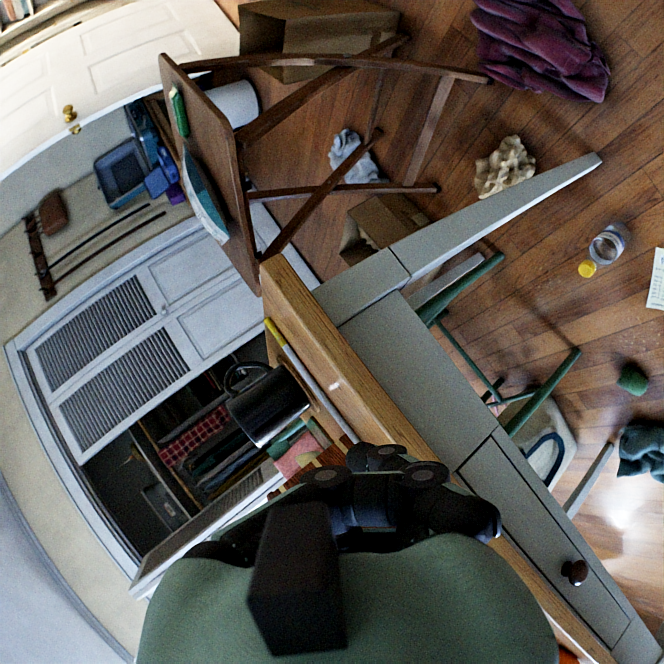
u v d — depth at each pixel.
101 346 1.621
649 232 0.653
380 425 0.278
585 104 0.582
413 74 0.823
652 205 0.613
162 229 1.898
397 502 0.125
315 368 0.331
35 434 1.272
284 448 1.064
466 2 0.576
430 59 0.755
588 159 0.609
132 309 1.757
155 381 1.723
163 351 1.779
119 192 1.779
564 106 0.618
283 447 1.064
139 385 1.687
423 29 0.699
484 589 0.069
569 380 1.122
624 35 0.425
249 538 0.093
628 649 0.364
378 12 0.662
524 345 1.196
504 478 0.354
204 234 2.041
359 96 1.018
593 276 0.835
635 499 1.178
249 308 2.053
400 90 0.892
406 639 0.052
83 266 1.627
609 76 0.506
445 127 0.879
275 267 0.276
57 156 1.360
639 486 1.123
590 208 0.731
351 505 0.127
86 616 1.093
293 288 0.277
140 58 0.954
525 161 0.748
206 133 0.421
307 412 0.632
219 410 2.242
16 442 1.209
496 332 1.270
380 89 0.822
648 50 0.415
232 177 0.441
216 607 0.058
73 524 1.274
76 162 1.542
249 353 2.678
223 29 1.151
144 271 1.822
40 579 0.952
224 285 2.017
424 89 0.836
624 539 1.382
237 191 0.470
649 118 0.506
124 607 1.258
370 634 0.051
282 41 0.791
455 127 0.856
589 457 1.265
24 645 0.514
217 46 1.134
